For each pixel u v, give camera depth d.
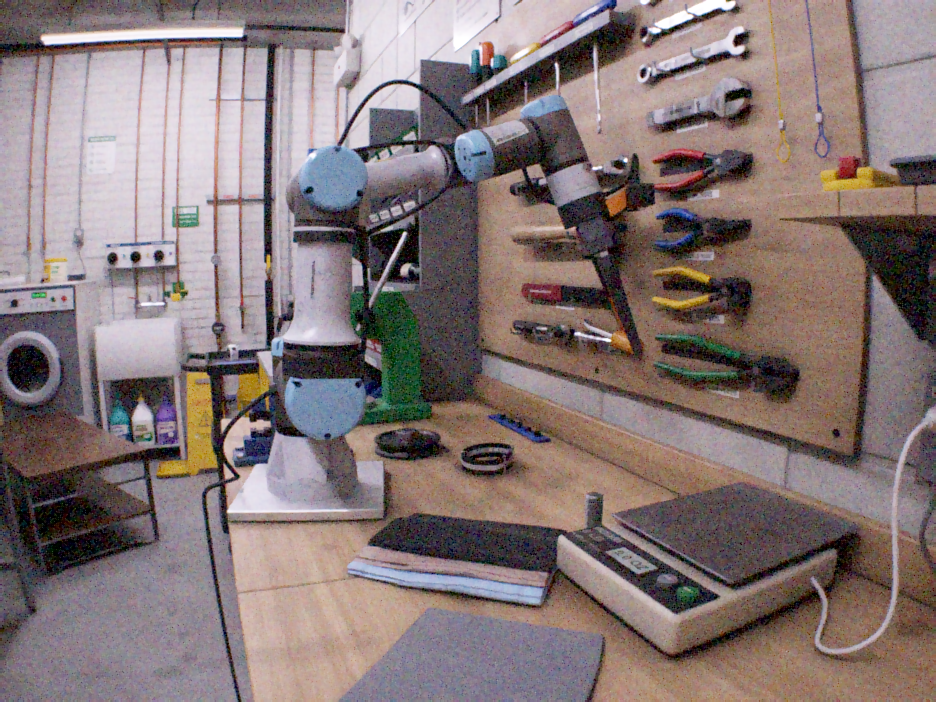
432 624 0.520
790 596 0.504
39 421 2.980
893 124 0.520
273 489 0.810
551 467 0.980
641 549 0.571
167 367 3.770
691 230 0.809
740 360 0.725
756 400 0.719
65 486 2.787
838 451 0.604
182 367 2.331
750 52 0.670
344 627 0.524
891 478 0.554
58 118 3.747
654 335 0.898
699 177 0.765
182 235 4.229
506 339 1.356
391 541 0.672
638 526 0.599
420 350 1.460
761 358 0.691
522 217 1.255
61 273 3.344
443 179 0.831
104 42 3.471
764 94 0.661
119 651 1.734
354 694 0.417
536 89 1.164
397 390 1.305
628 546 0.580
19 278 3.167
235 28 3.163
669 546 0.550
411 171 0.813
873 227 0.450
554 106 0.765
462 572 0.600
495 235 1.377
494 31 1.313
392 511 0.805
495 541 0.673
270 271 4.414
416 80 1.878
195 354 2.665
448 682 0.435
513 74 1.142
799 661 0.432
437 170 0.825
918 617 0.460
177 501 3.142
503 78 1.181
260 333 4.534
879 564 0.532
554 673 0.444
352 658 0.476
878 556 0.534
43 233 3.777
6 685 1.459
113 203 4.002
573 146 0.771
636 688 0.428
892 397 0.553
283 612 0.544
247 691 1.628
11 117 3.596
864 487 0.587
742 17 0.670
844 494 0.612
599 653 0.470
